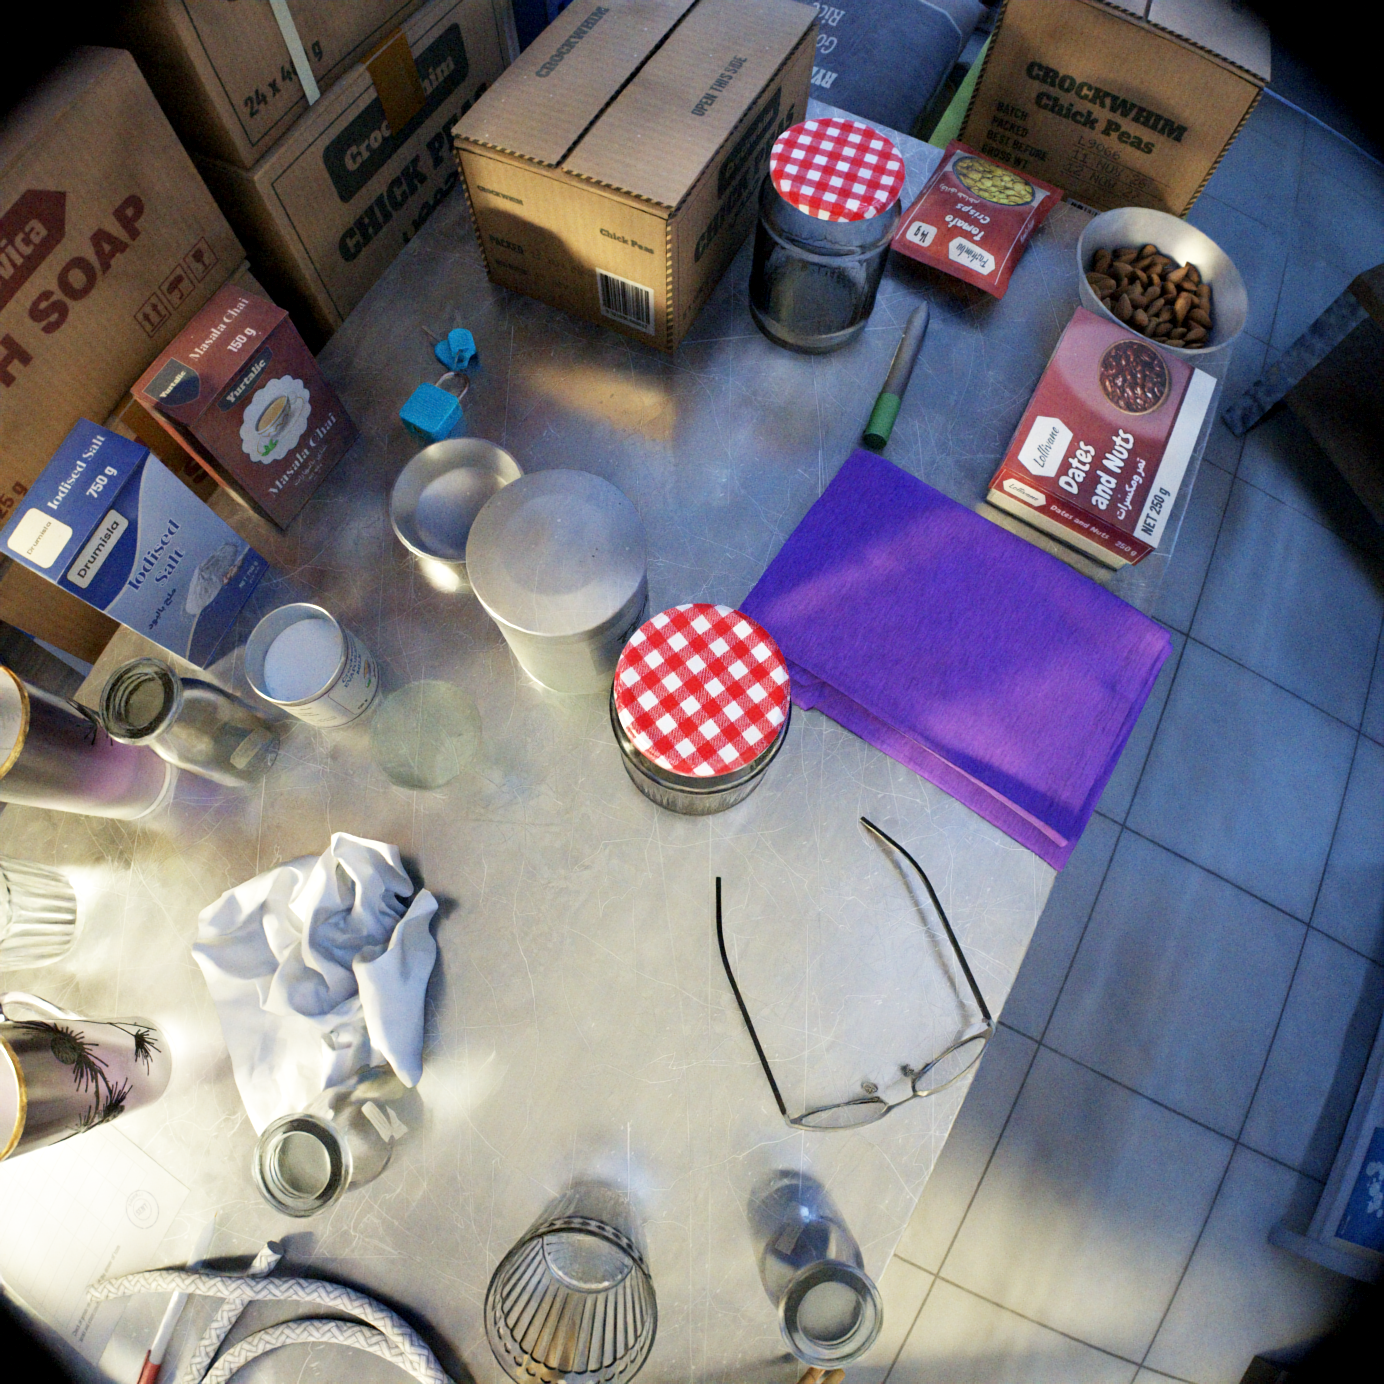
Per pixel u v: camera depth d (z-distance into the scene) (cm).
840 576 52.1
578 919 47.2
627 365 57.4
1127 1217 116.9
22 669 64.9
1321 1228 105.1
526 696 50.8
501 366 57.4
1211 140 58.9
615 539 40.8
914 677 50.3
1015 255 57.6
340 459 55.2
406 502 52.6
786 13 50.2
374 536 53.8
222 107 45.5
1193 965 127.3
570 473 42.2
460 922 47.1
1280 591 145.3
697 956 46.7
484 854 48.2
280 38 45.9
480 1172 43.5
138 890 47.4
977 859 48.2
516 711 50.5
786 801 49.1
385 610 52.3
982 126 68.4
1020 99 64.3
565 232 50.7
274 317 43.2
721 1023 45.7
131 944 46.6
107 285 45.0
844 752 49.9
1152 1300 113.2
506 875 47.9
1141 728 138.0
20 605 50.1
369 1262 42.1
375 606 52.4
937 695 50.0
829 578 52.1
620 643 44.7
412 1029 42.7
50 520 37.7
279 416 47.7
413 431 55.6
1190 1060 123.2
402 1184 43.3
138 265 46.4
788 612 51.4
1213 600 144.6
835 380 57.1
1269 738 137.6
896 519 53.2
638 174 45.7
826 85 94.5
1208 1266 114.4
